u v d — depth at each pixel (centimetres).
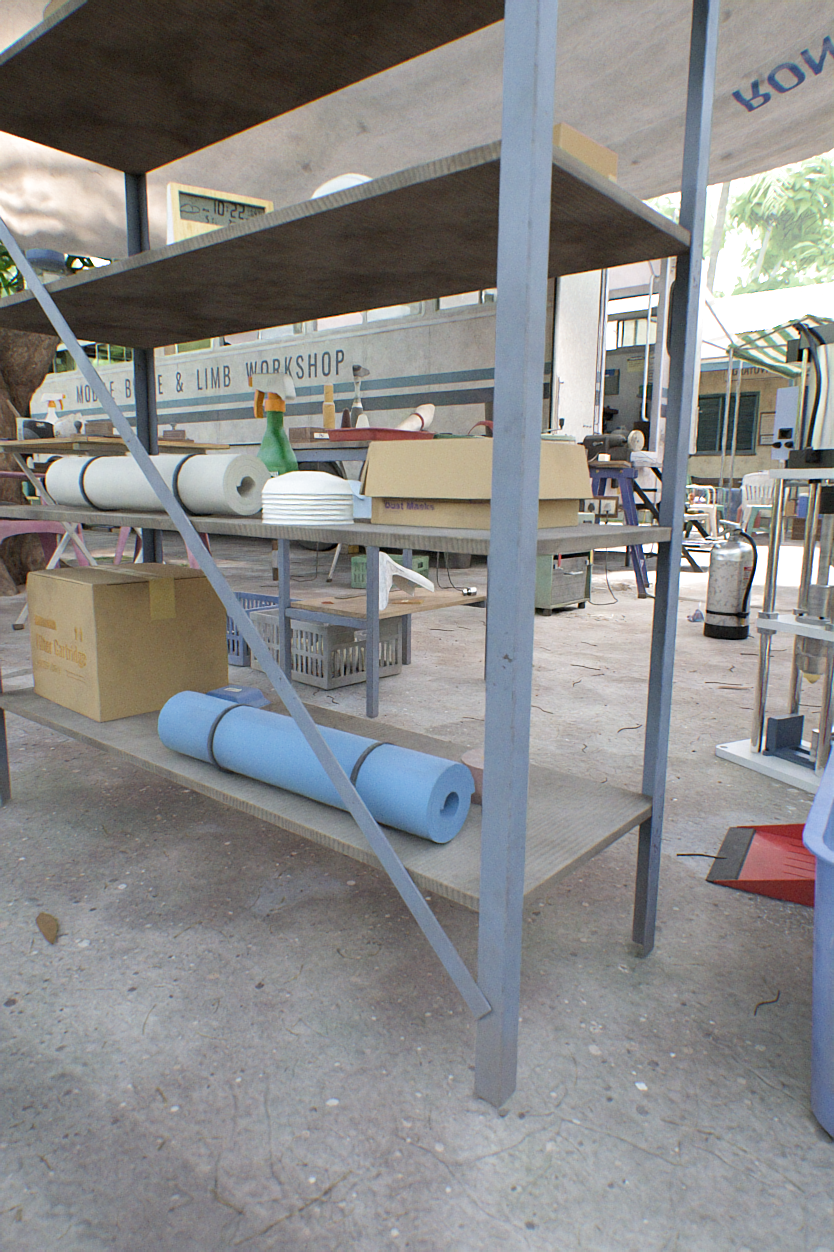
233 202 103.5
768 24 245.1
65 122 138.9
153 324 141.7
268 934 112.8
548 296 563.8
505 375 70.0
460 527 91.0
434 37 111.1
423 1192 72.0
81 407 991.1
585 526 99.2
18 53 116.7
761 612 181.5
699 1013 97.1
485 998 80.8
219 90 126.9
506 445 70.9
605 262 99.0
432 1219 69.3
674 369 98.0
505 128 67.0
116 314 133.6
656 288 753.6
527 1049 90.5
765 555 778.6
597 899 123.6
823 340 164.5
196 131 141.8
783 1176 74.2
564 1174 74.1
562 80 261.7
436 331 629.9
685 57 255.6
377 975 103.7
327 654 243.7
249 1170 74.0
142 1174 73.5
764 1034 93.5
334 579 535.3
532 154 65.8
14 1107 81.1
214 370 814.3
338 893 124.4
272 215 86.7
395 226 86.3
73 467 127.8
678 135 297.2
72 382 998.0
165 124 139.2
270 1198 71.2
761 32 247.8
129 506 121.6
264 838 143.4
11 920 115.5
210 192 101.7
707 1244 67.4
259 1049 89.9
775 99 279.9
